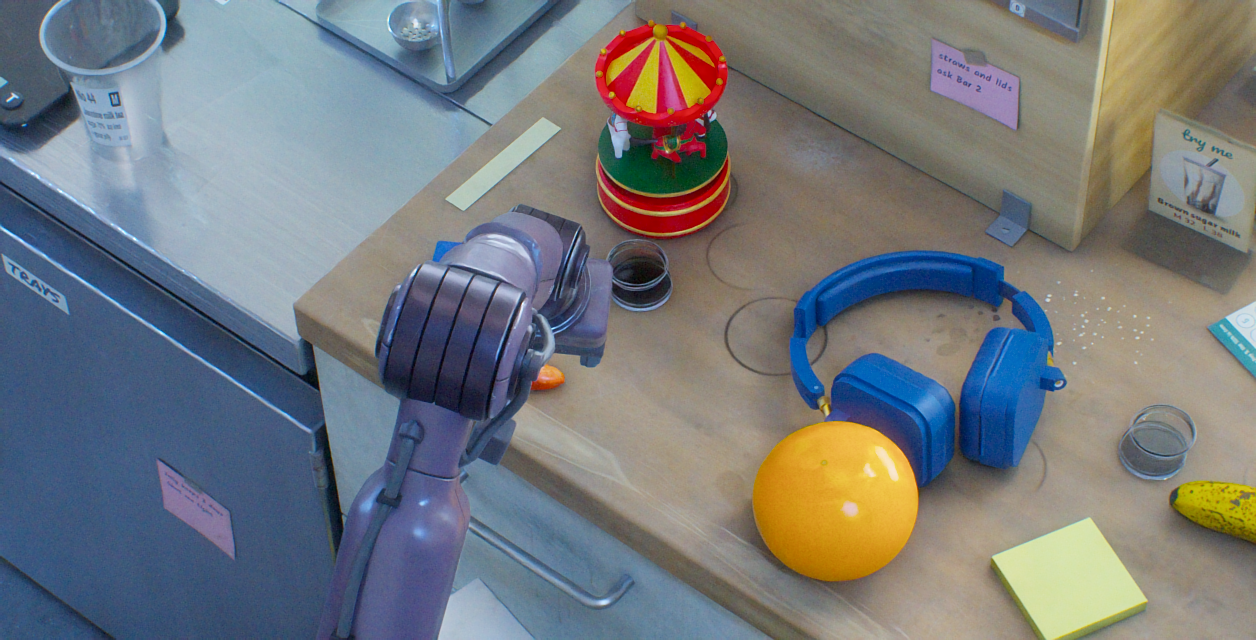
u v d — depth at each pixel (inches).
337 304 83.15
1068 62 78.69
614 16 93.35
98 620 112.11
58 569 111.36
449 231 84.87
